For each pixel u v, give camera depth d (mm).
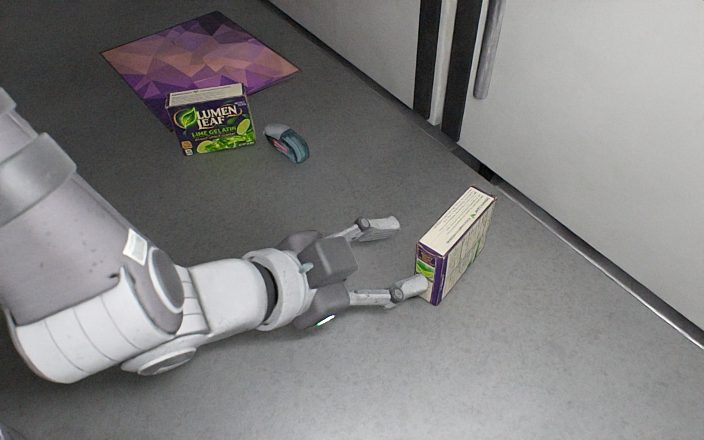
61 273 160
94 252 163
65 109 651
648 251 417
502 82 470
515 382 388
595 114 400
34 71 716
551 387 385
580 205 457
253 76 688
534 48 421
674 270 404
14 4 865
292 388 390
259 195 534
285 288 264
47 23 815
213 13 819
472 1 448
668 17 322
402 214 511
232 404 382
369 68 662
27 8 853
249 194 536
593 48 376
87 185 174
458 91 521
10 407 386
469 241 418
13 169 147
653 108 357
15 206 149
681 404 374
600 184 427
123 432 370
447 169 554
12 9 852
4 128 150
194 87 673
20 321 161
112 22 813
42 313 160
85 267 162
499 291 445
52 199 156
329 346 413
